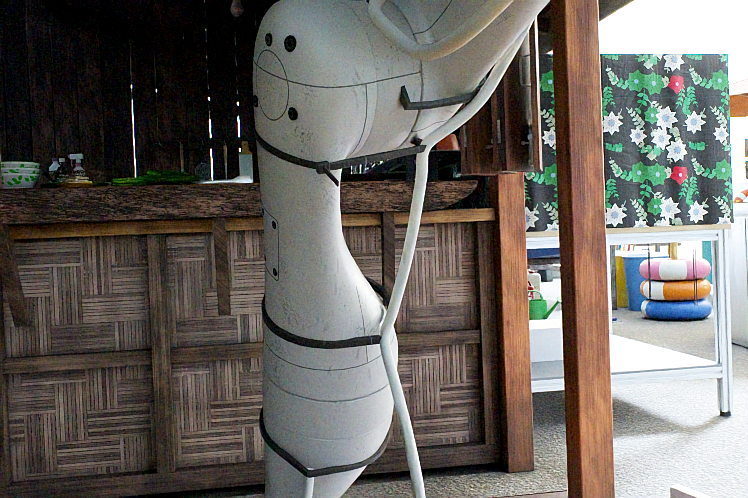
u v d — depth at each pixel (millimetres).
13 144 4922
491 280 2811
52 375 2623
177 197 2370
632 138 3307
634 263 7508
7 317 2597
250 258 2728
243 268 2722
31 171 2564
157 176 2400
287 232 449
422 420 2834
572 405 2175
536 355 3653
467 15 388
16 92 4921
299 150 417
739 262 5203
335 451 508
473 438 2866
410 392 2826
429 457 2786
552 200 3252
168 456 2633
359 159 419
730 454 2880
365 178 2623
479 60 407
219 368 2713
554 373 3353
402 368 2820
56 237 2544
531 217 3231
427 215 2738
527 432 2771
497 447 2827
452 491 2597
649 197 3316
